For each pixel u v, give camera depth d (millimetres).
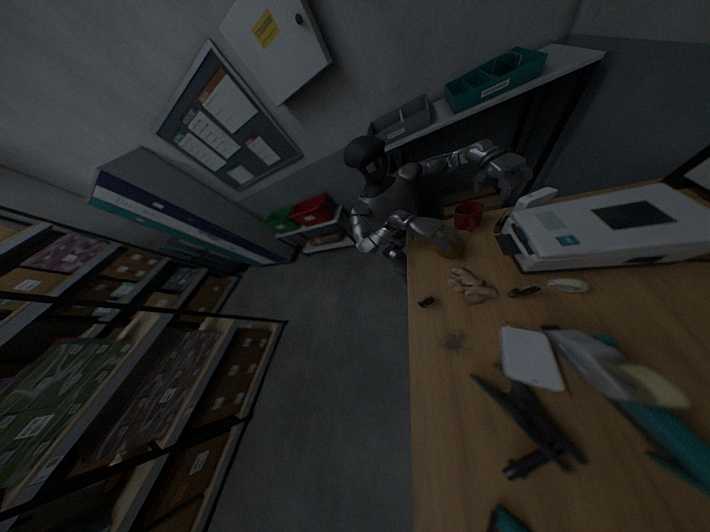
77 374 815
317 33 674
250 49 713
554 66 564
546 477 269
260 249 2126
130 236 2304
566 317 360
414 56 740
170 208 1455
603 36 536
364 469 952
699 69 369
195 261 2840
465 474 305
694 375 263
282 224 1732
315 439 1138
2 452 660
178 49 793
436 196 1468
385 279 1622
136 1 679
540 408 292
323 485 990
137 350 955
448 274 529
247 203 1829
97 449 836
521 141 1006
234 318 1413
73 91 1000
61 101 1058
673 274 329
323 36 714
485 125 950
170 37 761
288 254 2431
